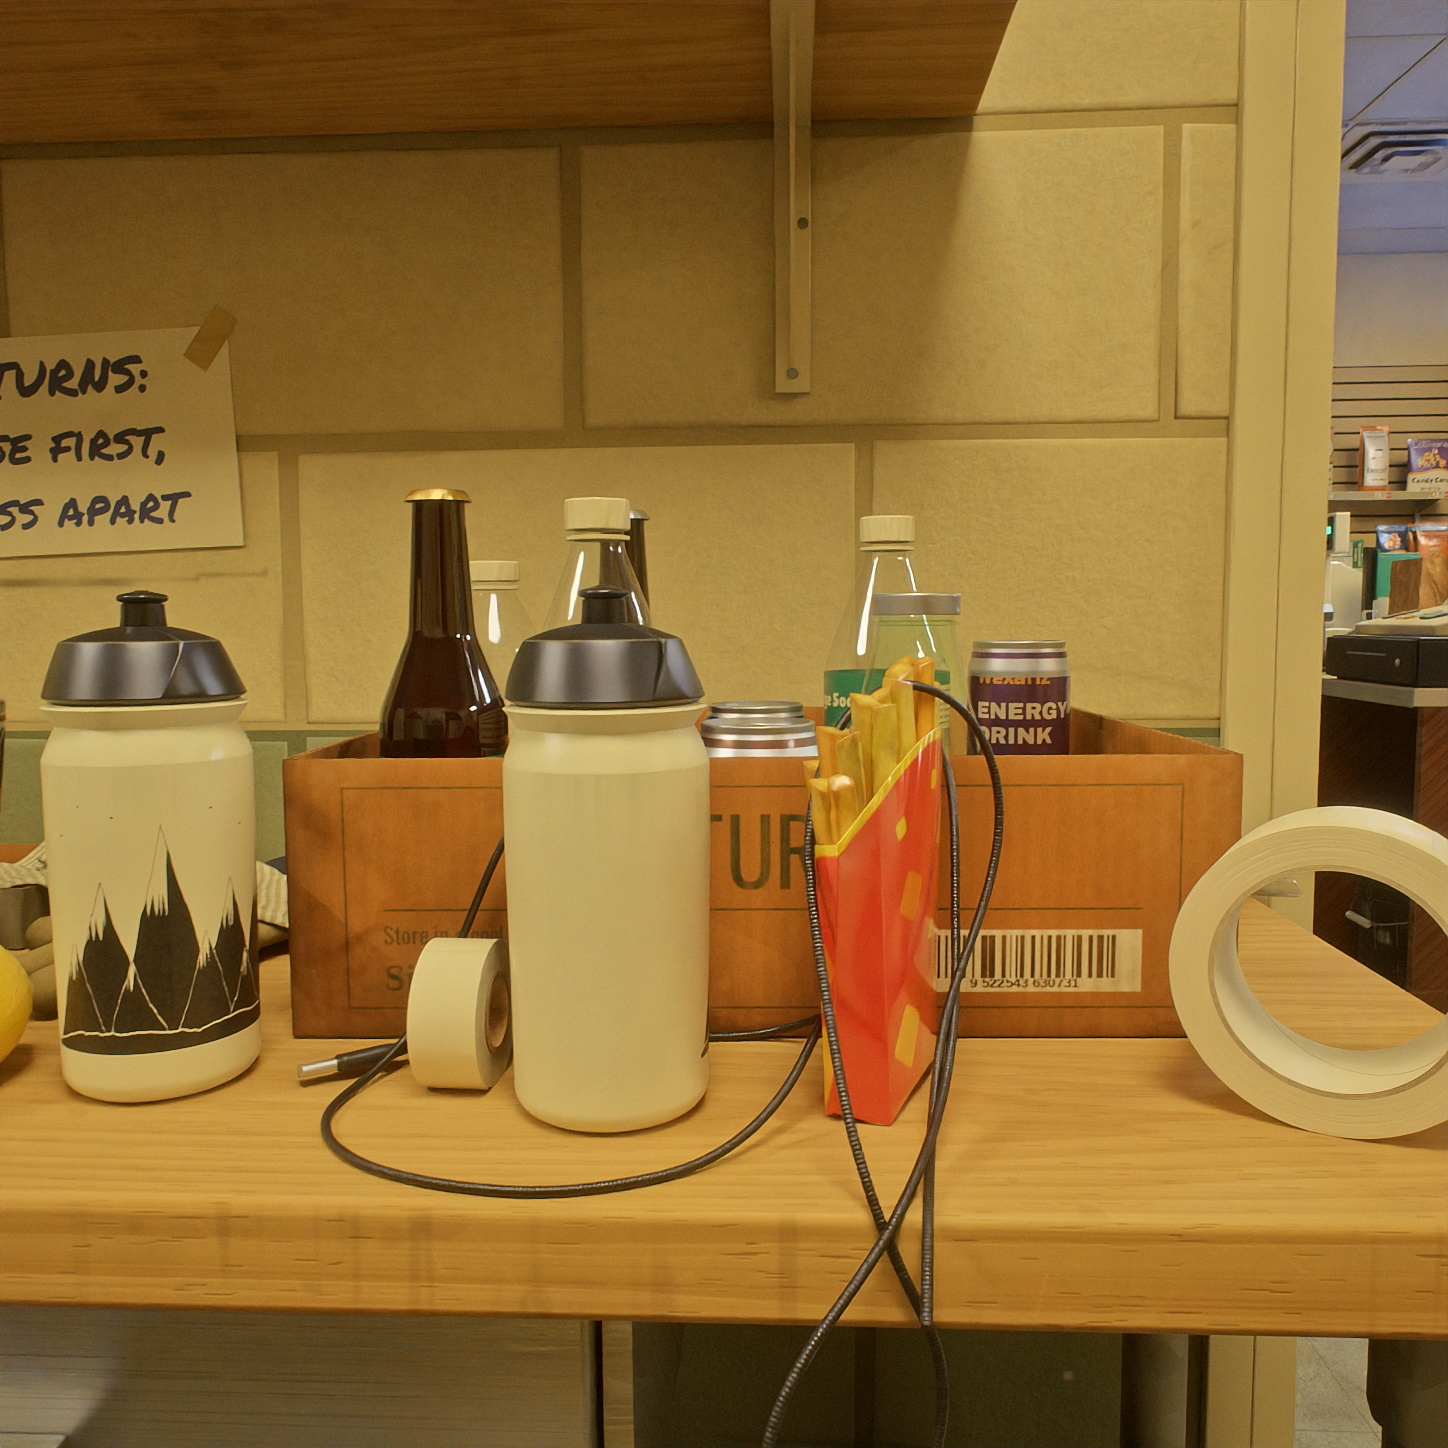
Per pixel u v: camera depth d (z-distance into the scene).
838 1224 0.371
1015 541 0.833
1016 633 0.839
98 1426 0.406
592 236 0.831
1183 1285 0.366
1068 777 0.508
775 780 0.511
